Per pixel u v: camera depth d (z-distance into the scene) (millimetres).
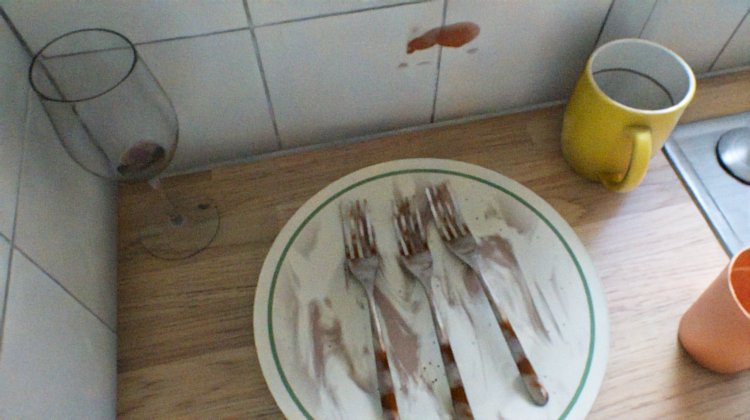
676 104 490
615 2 492
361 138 562
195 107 480
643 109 539
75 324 387
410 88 522
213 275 488
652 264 495
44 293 353
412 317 449
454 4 452
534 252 471
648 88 522
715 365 435
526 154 557
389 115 547
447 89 535
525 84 555
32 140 380
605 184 508
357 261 469
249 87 475
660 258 498
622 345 457
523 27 491
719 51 584
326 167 548
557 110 587
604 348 419
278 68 466
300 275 457
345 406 406
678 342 459
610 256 499
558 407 401
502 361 431
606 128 473
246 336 460
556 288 453
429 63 501
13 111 361
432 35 472
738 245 501
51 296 361
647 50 495
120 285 483
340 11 433
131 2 387
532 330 444
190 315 469
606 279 487
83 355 390
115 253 490
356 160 552
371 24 450
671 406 433
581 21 502
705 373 446
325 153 557
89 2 380
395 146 561
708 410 431
